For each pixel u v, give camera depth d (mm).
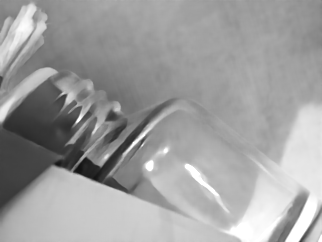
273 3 175
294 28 177
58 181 87
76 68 166
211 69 174
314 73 181
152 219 88
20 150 89
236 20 173
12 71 152
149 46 169
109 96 169
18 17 153
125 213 87
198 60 173
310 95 182
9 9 159
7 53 150
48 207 81
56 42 163
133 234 83
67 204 83
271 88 179
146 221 87
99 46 166
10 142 90
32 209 79
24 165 84
